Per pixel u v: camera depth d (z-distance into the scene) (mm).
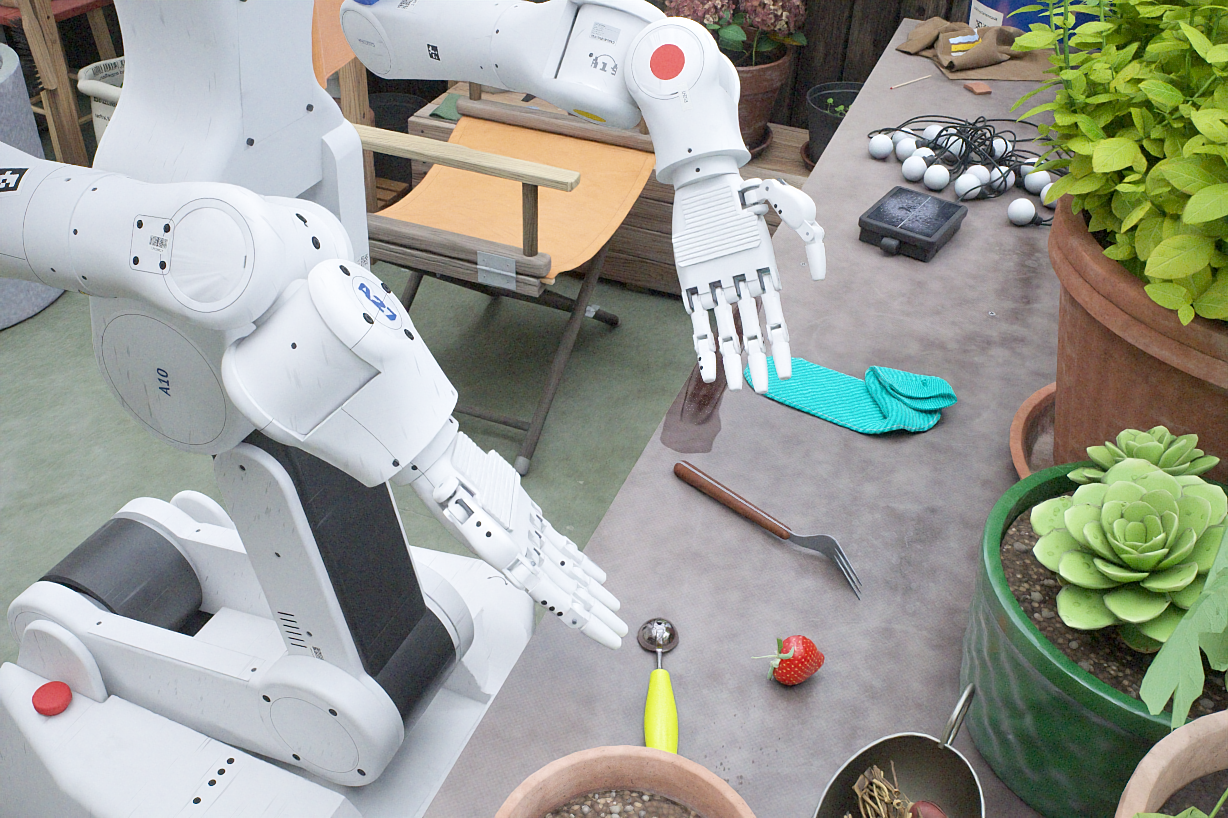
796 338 1156
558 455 2226
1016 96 1732
